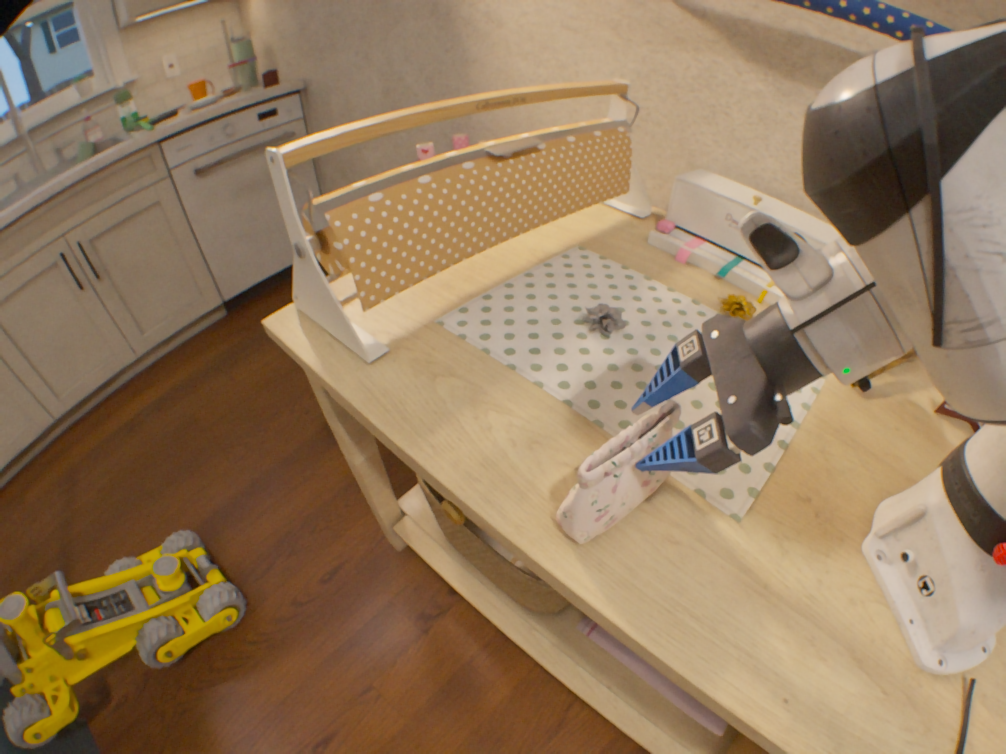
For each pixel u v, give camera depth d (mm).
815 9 394
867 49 434
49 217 857
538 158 602
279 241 1694
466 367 547
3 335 902
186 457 1310
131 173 1020
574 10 658
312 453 1354
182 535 1034
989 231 104
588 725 979
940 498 362
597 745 954
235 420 1412
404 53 961
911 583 394
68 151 1005
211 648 982
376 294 529
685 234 762
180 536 1022
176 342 1625
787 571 420
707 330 339
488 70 876
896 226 126
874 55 103
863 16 358
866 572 423
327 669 998
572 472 469
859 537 447
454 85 963
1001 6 254
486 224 599
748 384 287
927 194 108
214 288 1579
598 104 798
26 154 854
